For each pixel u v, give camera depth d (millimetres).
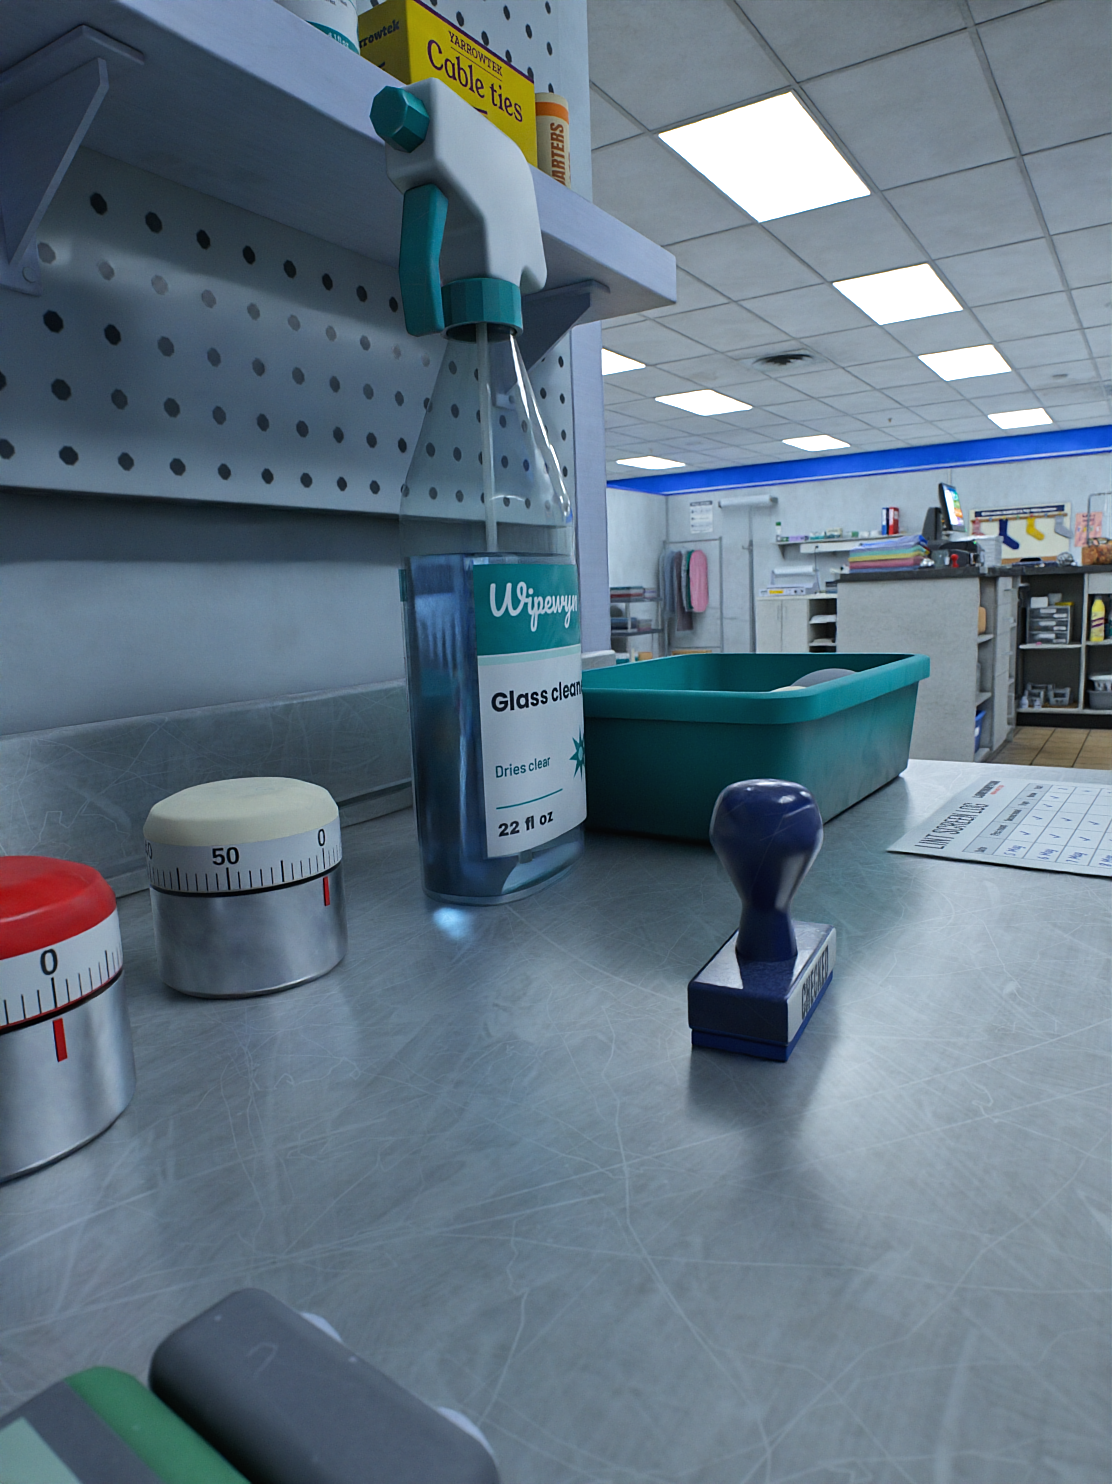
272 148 389
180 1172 208
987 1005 274
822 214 4822
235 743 455
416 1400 117
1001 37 3303
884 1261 172
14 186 347
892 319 6789
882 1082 234
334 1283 172
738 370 8220
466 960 324
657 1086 236
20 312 364
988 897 366
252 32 334
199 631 465
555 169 558
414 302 342
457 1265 176
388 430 537
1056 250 5498
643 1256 176
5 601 387
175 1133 224
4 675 388
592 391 759
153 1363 127
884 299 6299
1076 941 319
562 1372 151
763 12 3103
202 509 463
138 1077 252
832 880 395
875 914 352
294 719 485
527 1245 180
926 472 10476
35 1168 210
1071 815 480
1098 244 5426
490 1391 148
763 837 253
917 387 9255
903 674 537
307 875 303
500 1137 217
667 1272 172
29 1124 207
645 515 11704
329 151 394
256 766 466
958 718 4734
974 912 350
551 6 651
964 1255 173
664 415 10200
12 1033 203
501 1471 134
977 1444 135
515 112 502
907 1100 225
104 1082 222
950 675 4723
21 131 340
